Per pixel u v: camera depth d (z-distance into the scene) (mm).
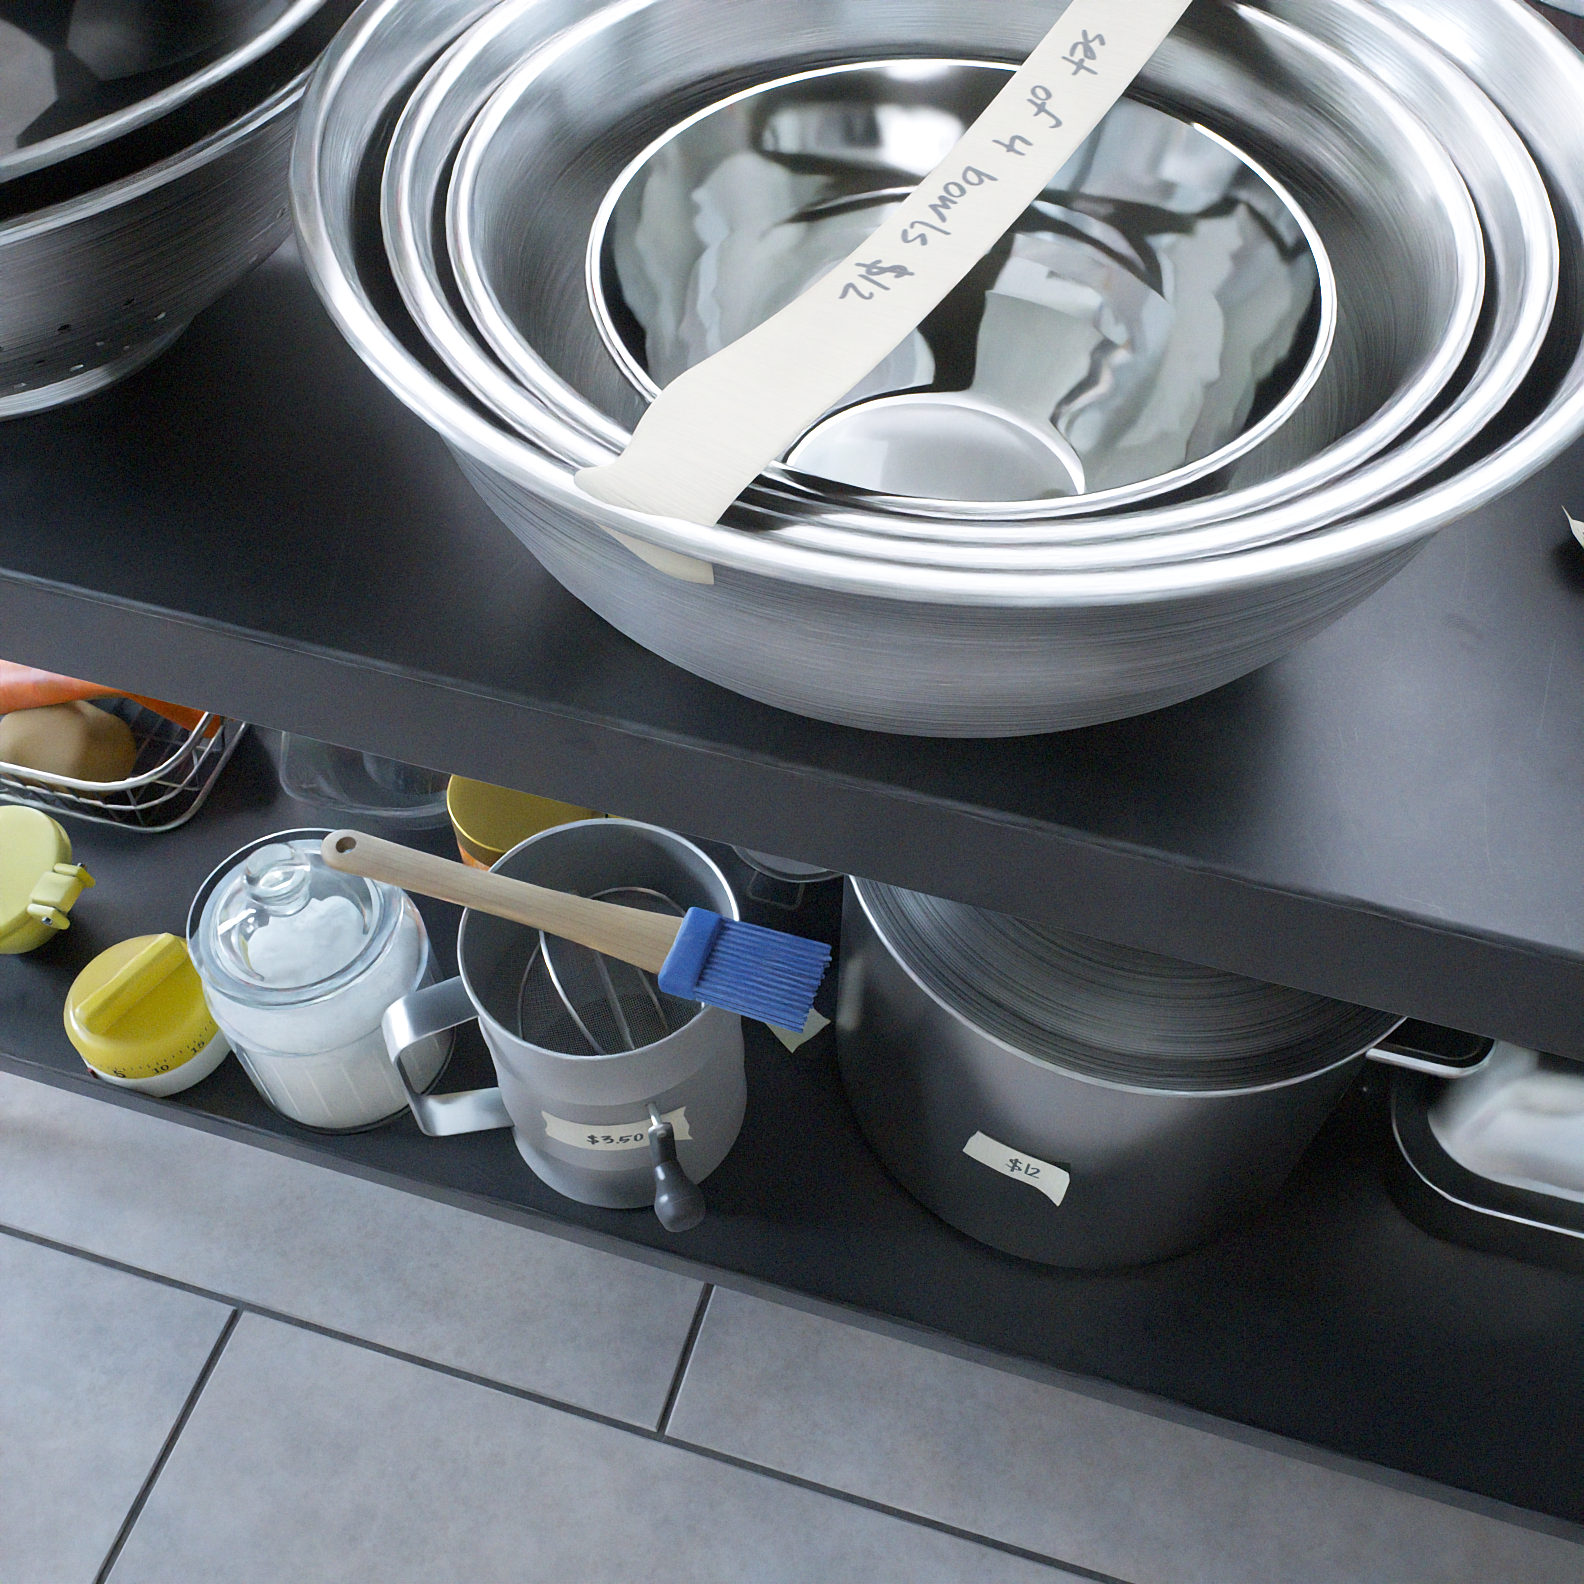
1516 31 339
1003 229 303
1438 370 292
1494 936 333
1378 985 358
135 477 408
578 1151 654
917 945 555
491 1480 836
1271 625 275
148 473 409
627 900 690
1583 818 351
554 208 361
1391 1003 362
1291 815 350
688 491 245
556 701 366
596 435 278
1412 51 350
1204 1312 675
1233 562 239
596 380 372
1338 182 361
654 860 661
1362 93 351
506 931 663
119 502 403
